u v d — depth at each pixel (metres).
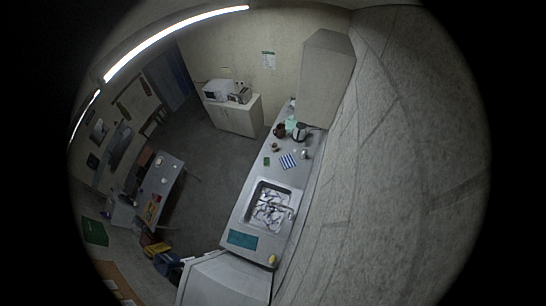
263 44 1.377
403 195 0.125
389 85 0.206
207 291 0.526
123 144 1.871
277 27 1.117
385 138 0.209
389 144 0.191
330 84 0.708
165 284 0.983
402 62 0.144
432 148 0.088
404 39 0.114
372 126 0.279
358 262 0.156
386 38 0.189
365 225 0.191
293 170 1.497
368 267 0.127
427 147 0.097
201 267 0.650
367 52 0.357
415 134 0.126
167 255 1.433
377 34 0.242
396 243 0.103
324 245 0.335
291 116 1.845
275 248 1.138
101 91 0.843
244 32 1.246
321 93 0.789
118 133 1.803
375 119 0.268
